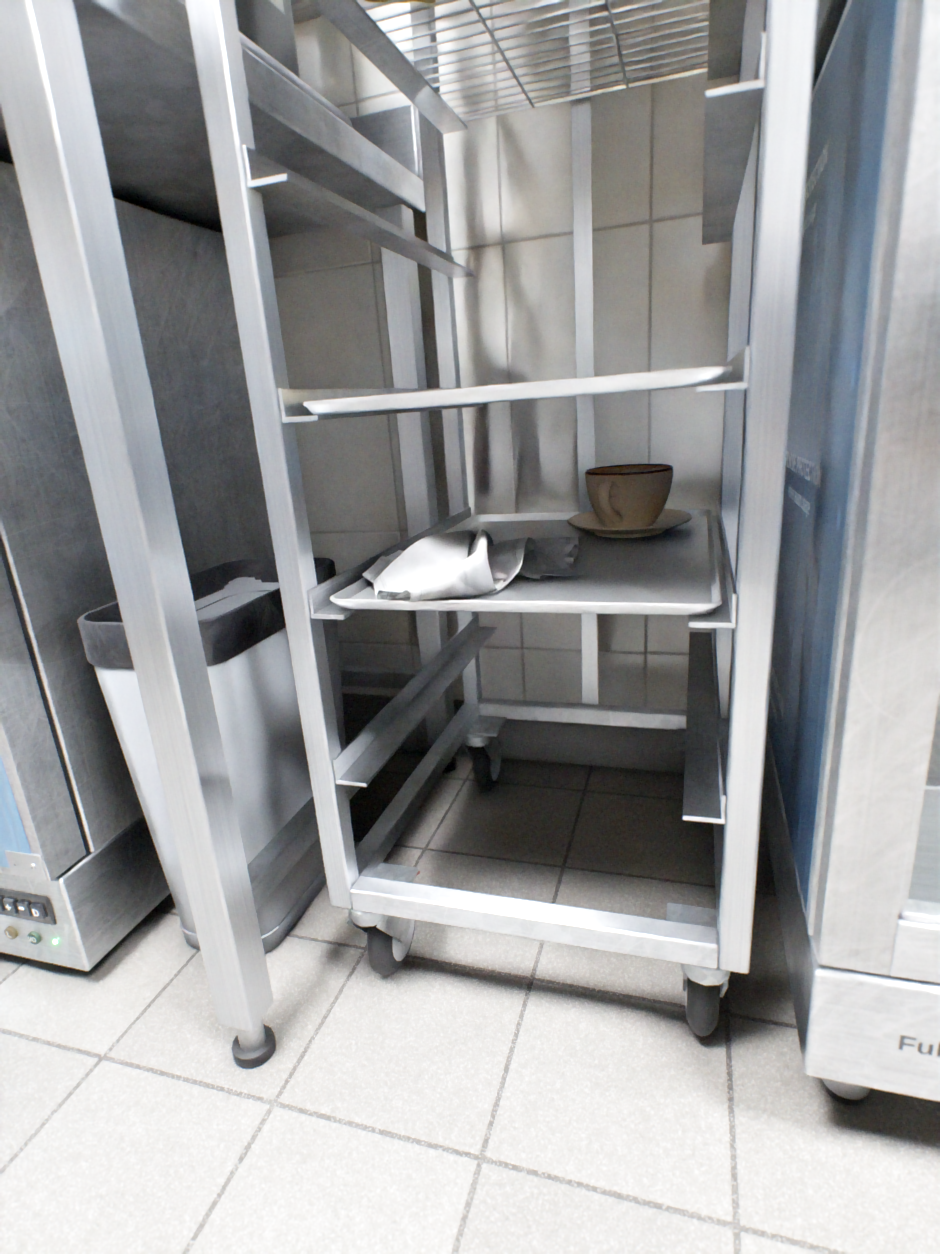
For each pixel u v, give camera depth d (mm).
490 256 1006
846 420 452
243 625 724
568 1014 722
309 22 979
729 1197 548
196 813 594
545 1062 671
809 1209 536
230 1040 722
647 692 1148
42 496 718
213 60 490
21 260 688
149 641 548
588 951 802
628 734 1174
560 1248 524
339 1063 687
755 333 446
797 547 646
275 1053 703
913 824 453
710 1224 532
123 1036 736
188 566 930
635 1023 706
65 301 473
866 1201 539
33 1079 695
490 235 997
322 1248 535
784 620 720
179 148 698
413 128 948
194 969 820
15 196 680
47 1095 677
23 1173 607
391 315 991
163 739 578
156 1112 652
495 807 1101
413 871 761
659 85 883
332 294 1092
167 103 599
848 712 439
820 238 575
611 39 883
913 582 404
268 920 825
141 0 485
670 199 919
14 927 808
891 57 369
